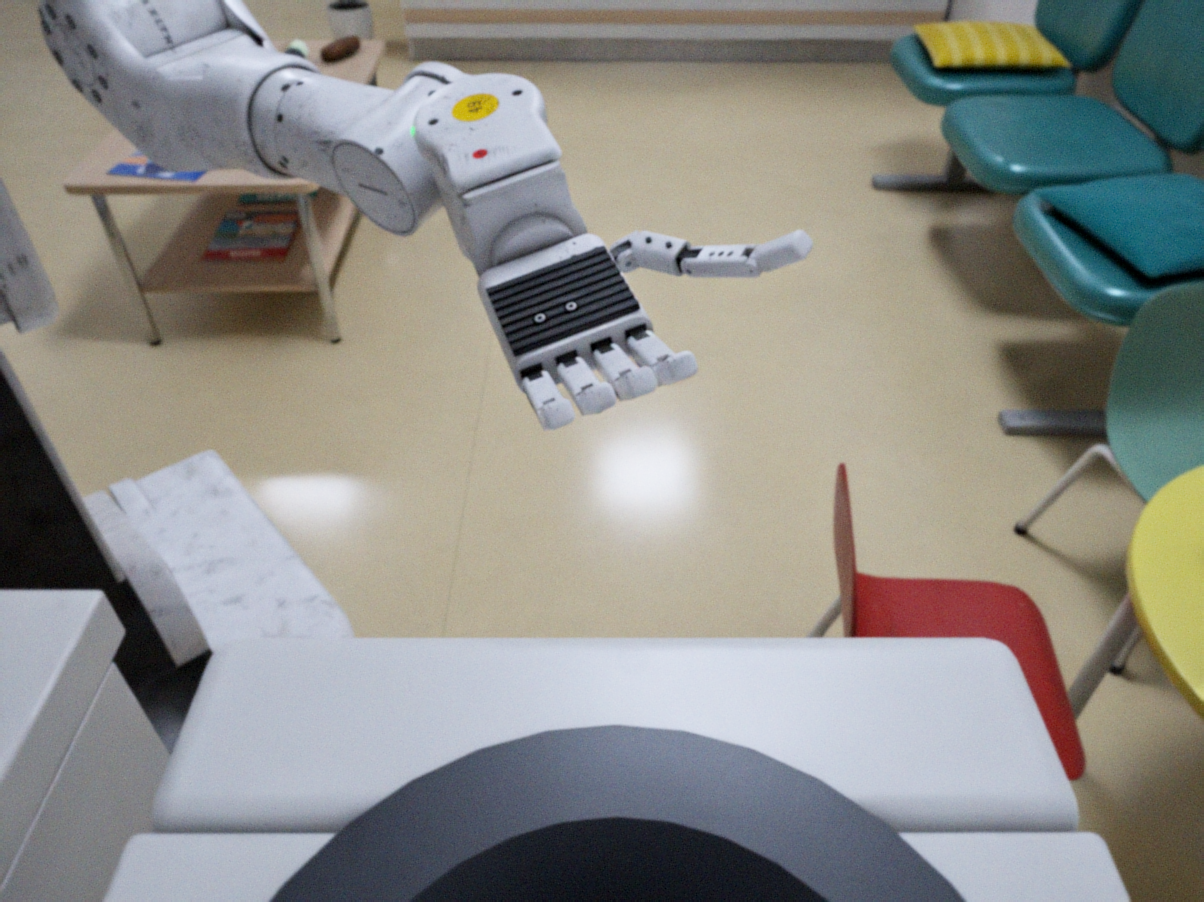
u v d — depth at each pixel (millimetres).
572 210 525
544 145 502
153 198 2846
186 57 675
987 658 331
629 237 517
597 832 282
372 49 2604
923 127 3324
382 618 1590
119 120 693
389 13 4394
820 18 3735
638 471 1886
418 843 275
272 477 1866
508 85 547
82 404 2048
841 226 2726
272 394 2079
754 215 2778
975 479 1872
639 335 472
